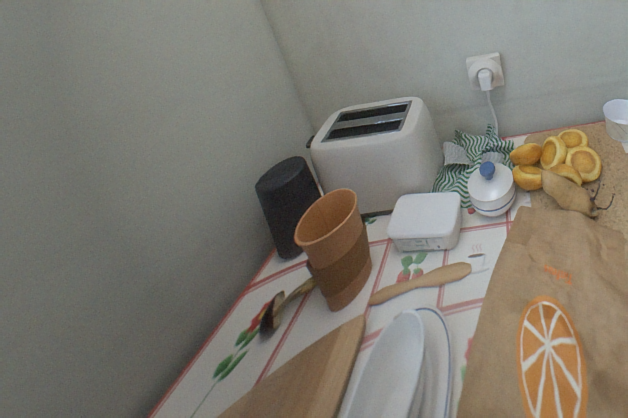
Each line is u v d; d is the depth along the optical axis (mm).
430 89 839
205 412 559
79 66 508
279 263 662
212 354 601
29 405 528
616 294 495
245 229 658
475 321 508
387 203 684
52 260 508
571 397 444
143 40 547
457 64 820
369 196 677
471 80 810
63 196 504
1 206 483
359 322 532
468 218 660
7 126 481
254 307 621
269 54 755
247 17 708
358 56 805
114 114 522
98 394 563
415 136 666
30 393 525
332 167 655
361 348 526
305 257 654
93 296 534
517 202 677
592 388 447
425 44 800
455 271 564
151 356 590
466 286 546
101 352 553
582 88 852
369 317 547
